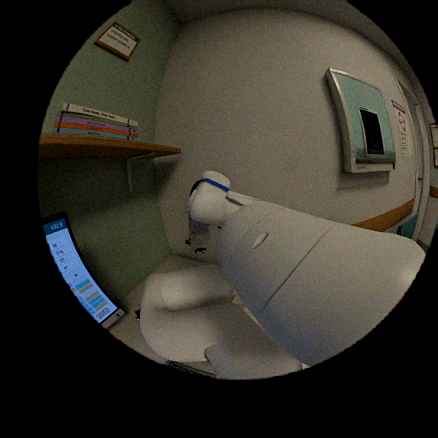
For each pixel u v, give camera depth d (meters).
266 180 0.495
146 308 0.064
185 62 0.511
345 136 0.384
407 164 0.295
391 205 0.362
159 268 0.450
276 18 0.372
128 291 0.222
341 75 0.328
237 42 0.451
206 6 0.317
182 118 0.535
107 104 0.246
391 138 0.294
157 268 0.446
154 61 0.423
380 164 0.328
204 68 0.496
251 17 0.401
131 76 0.317
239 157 0.505
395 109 0.280
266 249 0.055
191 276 0.159
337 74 0.332
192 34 0.485
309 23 0.327
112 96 0.257
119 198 0.350
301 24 0.347
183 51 0.507
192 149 0.537
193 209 0.195
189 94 0.520
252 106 0.479
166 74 0.537
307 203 0.473
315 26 0.324
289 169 0.476
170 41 0.467
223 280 0.168
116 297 0.140
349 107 0.345
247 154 0.499
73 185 0.136
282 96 0.453
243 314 0.094
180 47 0.508
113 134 0.192
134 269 0.321
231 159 0.511
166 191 0.580
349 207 0.435
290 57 0.419
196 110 0.520
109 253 0.230
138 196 0.459
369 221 0.393
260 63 0.450
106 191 0.288
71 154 0.102
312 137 0.448
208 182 0.244
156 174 0.585
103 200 0.269
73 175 0.138
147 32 0.236
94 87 0.146
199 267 0.188
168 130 0.553
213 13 0.428
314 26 0.326
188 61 0.507
